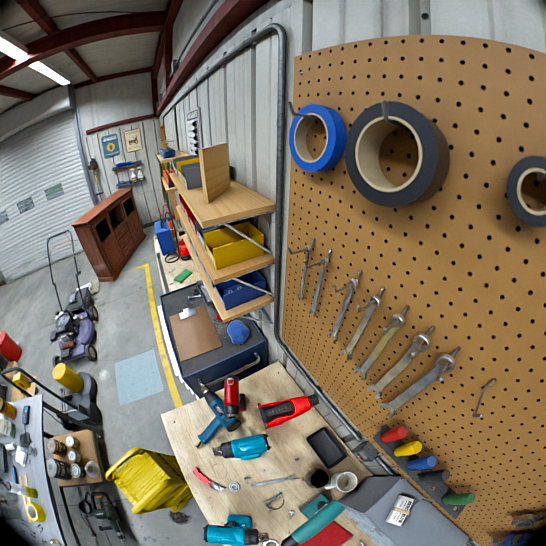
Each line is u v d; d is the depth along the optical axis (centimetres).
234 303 71.2
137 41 137.5
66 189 265.4
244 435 69.4
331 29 21.7
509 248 13.7
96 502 54.1
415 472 26.4
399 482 32.9
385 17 14.4
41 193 232.4
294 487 51.5
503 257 14.5
